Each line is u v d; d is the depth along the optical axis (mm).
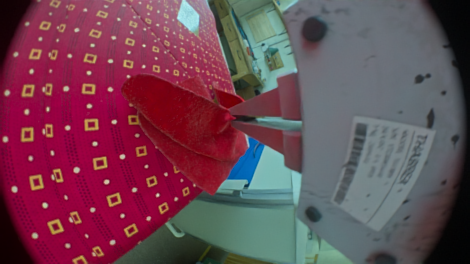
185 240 825
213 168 123
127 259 389
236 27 1183
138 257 452
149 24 83
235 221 341
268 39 1696
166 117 73
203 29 187
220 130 128
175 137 87
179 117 81
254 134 83
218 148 124
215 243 484
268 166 419
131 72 69
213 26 231
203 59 167
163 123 74
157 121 71
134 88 54
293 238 261
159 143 81
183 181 95
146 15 79
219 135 132
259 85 1842
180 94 71
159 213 67
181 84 111
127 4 59
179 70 118
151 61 86
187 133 94
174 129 83
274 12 1520
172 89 65
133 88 53
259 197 277
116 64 59
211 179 117
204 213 409
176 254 693
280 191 270
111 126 54
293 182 271
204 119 109
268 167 412
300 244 248
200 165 113
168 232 729
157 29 92
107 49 51
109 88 55
